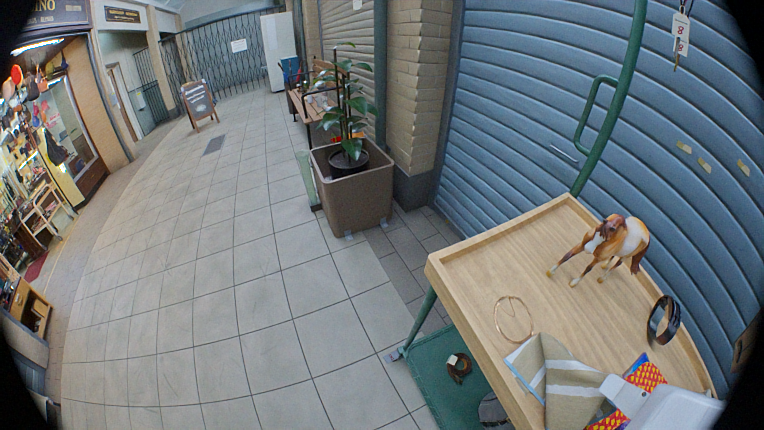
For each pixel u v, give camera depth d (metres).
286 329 0.884
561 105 0.534
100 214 1.376
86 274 0.789
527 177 0.767
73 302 0.550
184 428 0.400
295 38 4.517
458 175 1.175
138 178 1.933
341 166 1.178
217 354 0.731
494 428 0.397
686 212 0.219
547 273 0.264
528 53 0.559
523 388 0.156
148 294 0.870
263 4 4.800
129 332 0.645
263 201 1.558
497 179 0.919
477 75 0.806
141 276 0.950
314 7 2.285
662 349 0.116
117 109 1.821
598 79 0.245
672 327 0.103
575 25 0.361
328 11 2.063
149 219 1.370
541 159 0.680
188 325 0.803
